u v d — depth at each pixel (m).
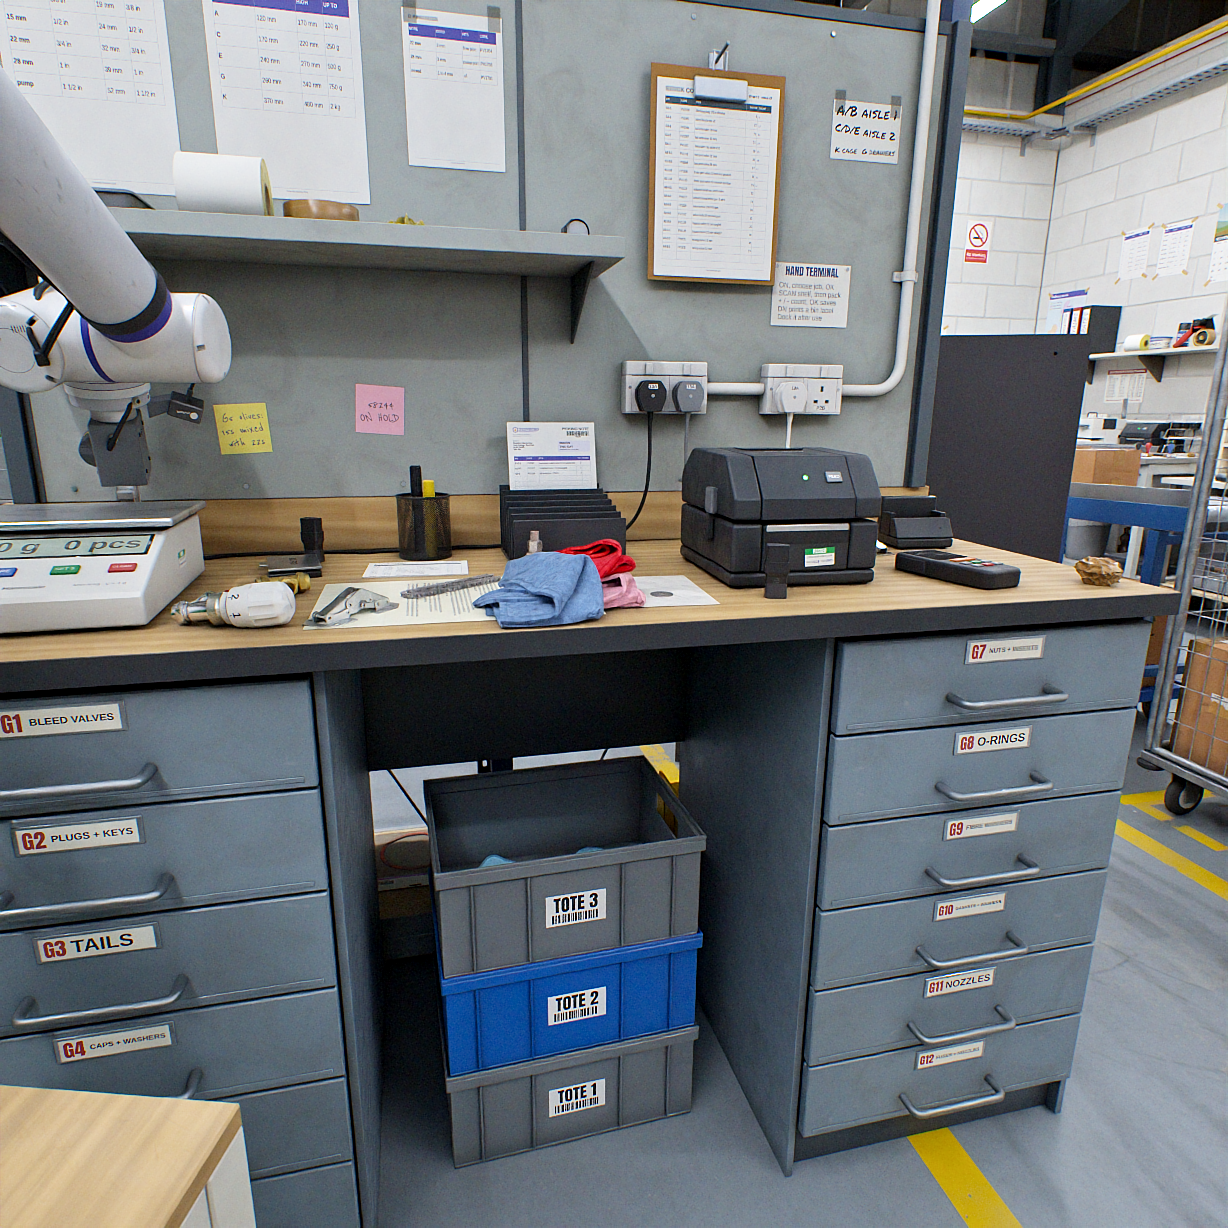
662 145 1.280
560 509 1.230
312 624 0.871
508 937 1.146
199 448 1.249
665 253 1.322
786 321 1.421
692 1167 1.227
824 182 1.379
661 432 1.418
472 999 1.155
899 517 1.431
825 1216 1.153
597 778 1.443
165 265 1.179
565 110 1.255
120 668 0.772
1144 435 4.741
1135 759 2.683
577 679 1.480
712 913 1.464
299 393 1.263
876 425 1.514
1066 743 1.109
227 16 1.123
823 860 1.067
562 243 1.117
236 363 1.232
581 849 1.442
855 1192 1.189
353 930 1.023
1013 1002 1.210
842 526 1.067
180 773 0.832
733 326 1.402
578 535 1.185
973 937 1.157
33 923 0.833
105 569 0.872
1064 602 1.022
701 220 1.323
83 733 0.798
